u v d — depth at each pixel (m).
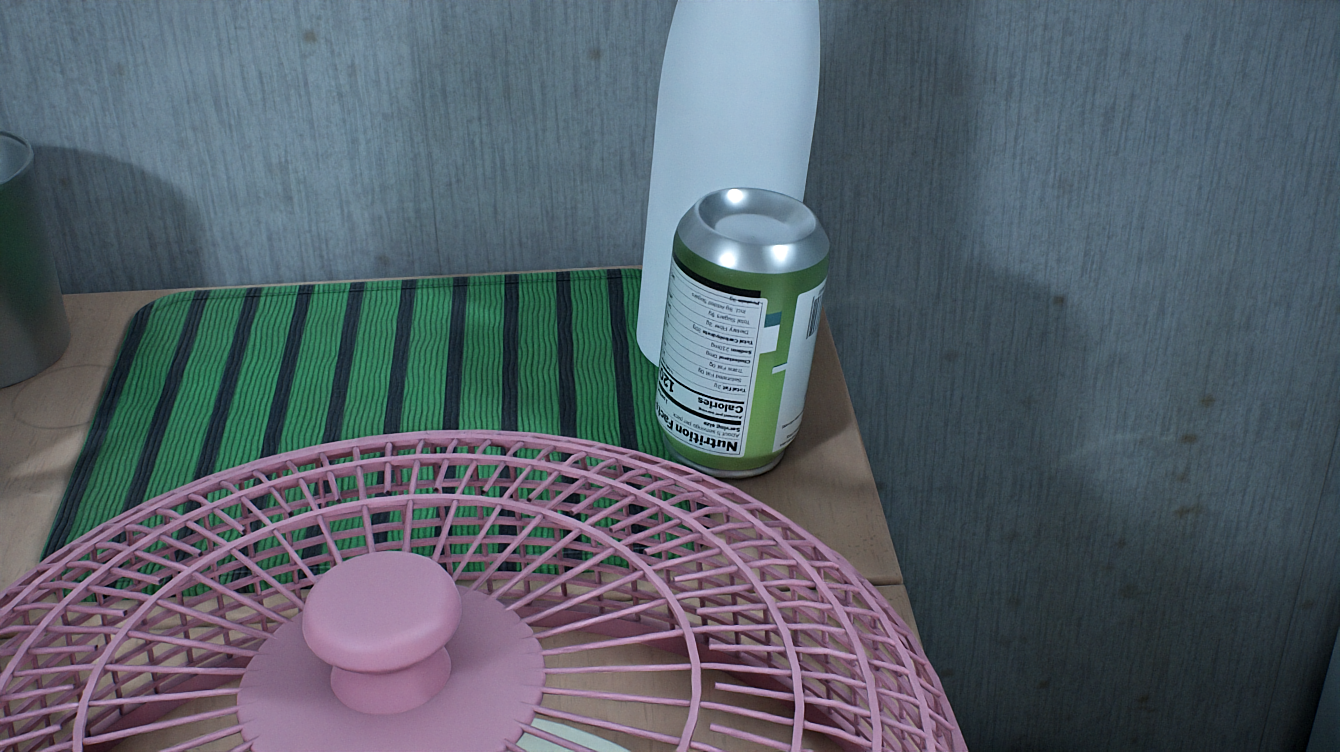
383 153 0.868
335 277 0.906
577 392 0.782
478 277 0.875
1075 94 0.877
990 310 0.947
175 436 0.758
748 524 0.516
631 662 0.633
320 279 0.906
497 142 0.869
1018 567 1.053
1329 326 0.969
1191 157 0.902
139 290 0.902
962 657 1.092
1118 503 1.030
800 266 0.670
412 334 0.828
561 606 0.468
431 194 0.883
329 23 0.828
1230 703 1.132
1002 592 1.063
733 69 0.701
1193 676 1.116
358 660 0.414
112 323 0.851
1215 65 0.874
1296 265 0.945
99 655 0.577
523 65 0.847
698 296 0.678
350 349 0.818
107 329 0.846
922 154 0.890
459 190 0.883
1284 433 1.009
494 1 0.828
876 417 0.982
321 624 0.419
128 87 0.839
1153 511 1.036
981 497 1.020
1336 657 1.052
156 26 0.823
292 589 0.621
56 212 0.873
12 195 0.766
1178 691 1.122
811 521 0.703
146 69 0.834
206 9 0.820
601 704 0.615
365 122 0.858
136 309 0.863
